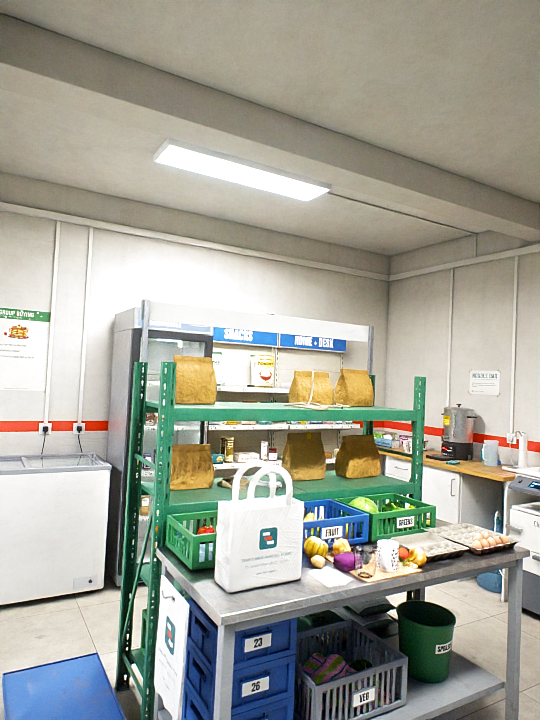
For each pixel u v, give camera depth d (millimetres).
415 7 1864
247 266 4656
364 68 2243
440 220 4265
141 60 2262
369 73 2277
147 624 2040
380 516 2238
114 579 3517
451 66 2199
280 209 4181
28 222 3743
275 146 2626
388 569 1880
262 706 1779
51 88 2162
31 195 3755
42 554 3192
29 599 3153
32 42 2053
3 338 3652
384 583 1804
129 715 2208
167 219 4278
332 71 2276
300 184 3512
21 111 2769
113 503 3672
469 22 1928
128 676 2398
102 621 3018
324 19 1949
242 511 1666
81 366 3906
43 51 2074
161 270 4248
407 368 5219
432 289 4992
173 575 1922
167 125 2438
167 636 1739
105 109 2315
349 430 5235
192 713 1839
